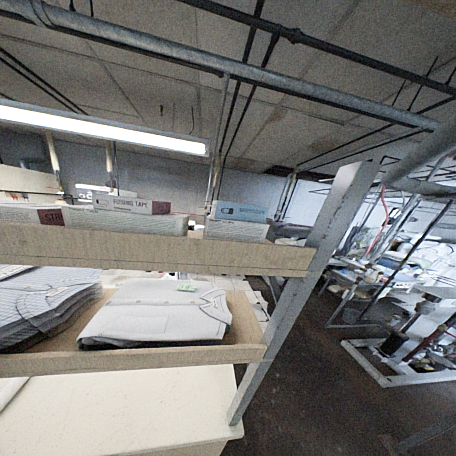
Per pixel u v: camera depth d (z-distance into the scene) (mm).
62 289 328
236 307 444
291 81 595
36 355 225
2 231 145
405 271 2271
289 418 939
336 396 1087
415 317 1158
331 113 1044
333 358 1383
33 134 2149
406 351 1291
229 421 421
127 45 571
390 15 523
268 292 2395
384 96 862
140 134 1120
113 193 1822
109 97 1155
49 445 361
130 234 161
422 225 4012
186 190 2914
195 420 432
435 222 981
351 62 691
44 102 1308
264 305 2043
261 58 720
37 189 2109
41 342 279
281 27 469
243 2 532
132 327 290
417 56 638
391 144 1348
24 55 874
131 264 176
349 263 2587
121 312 322
